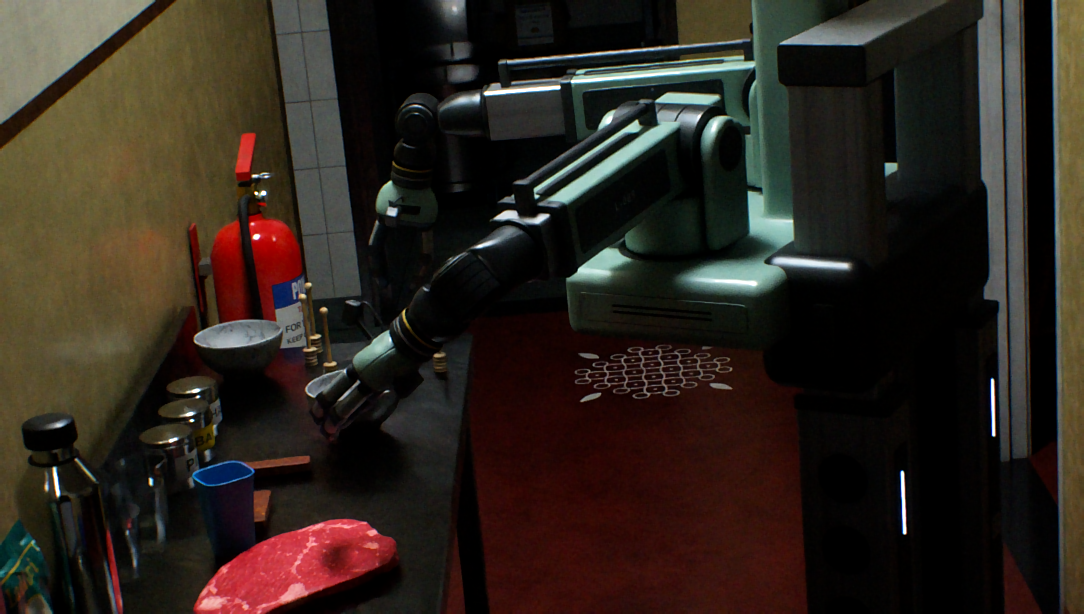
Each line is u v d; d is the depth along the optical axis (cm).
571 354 567.0
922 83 265.9
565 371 553.5
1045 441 474.8
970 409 275.8
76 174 258.1
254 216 323.8
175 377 293.2
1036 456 466.6
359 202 596.6
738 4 579.5
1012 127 442.6
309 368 302.3
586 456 491.5
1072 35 329.8
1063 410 359.4
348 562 228.4
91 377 257.1
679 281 242.2
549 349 573.0
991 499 281.1
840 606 254.4
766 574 418.9
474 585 321.7
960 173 267.1
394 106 816.0
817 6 250.0
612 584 420.9
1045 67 540.0
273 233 322.6
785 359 245.1
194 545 241.7
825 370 242.8
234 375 298.3
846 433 246.3
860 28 240.0
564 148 818.2
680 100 252.8
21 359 227.2
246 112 390.1
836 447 247.6
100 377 261.6
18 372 225.6
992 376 277.1
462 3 808.5
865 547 249.9
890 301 243.9
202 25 352.4
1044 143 546.4
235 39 384.7
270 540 236.6
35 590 191.0
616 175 234.8
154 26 312.7
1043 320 559.1
